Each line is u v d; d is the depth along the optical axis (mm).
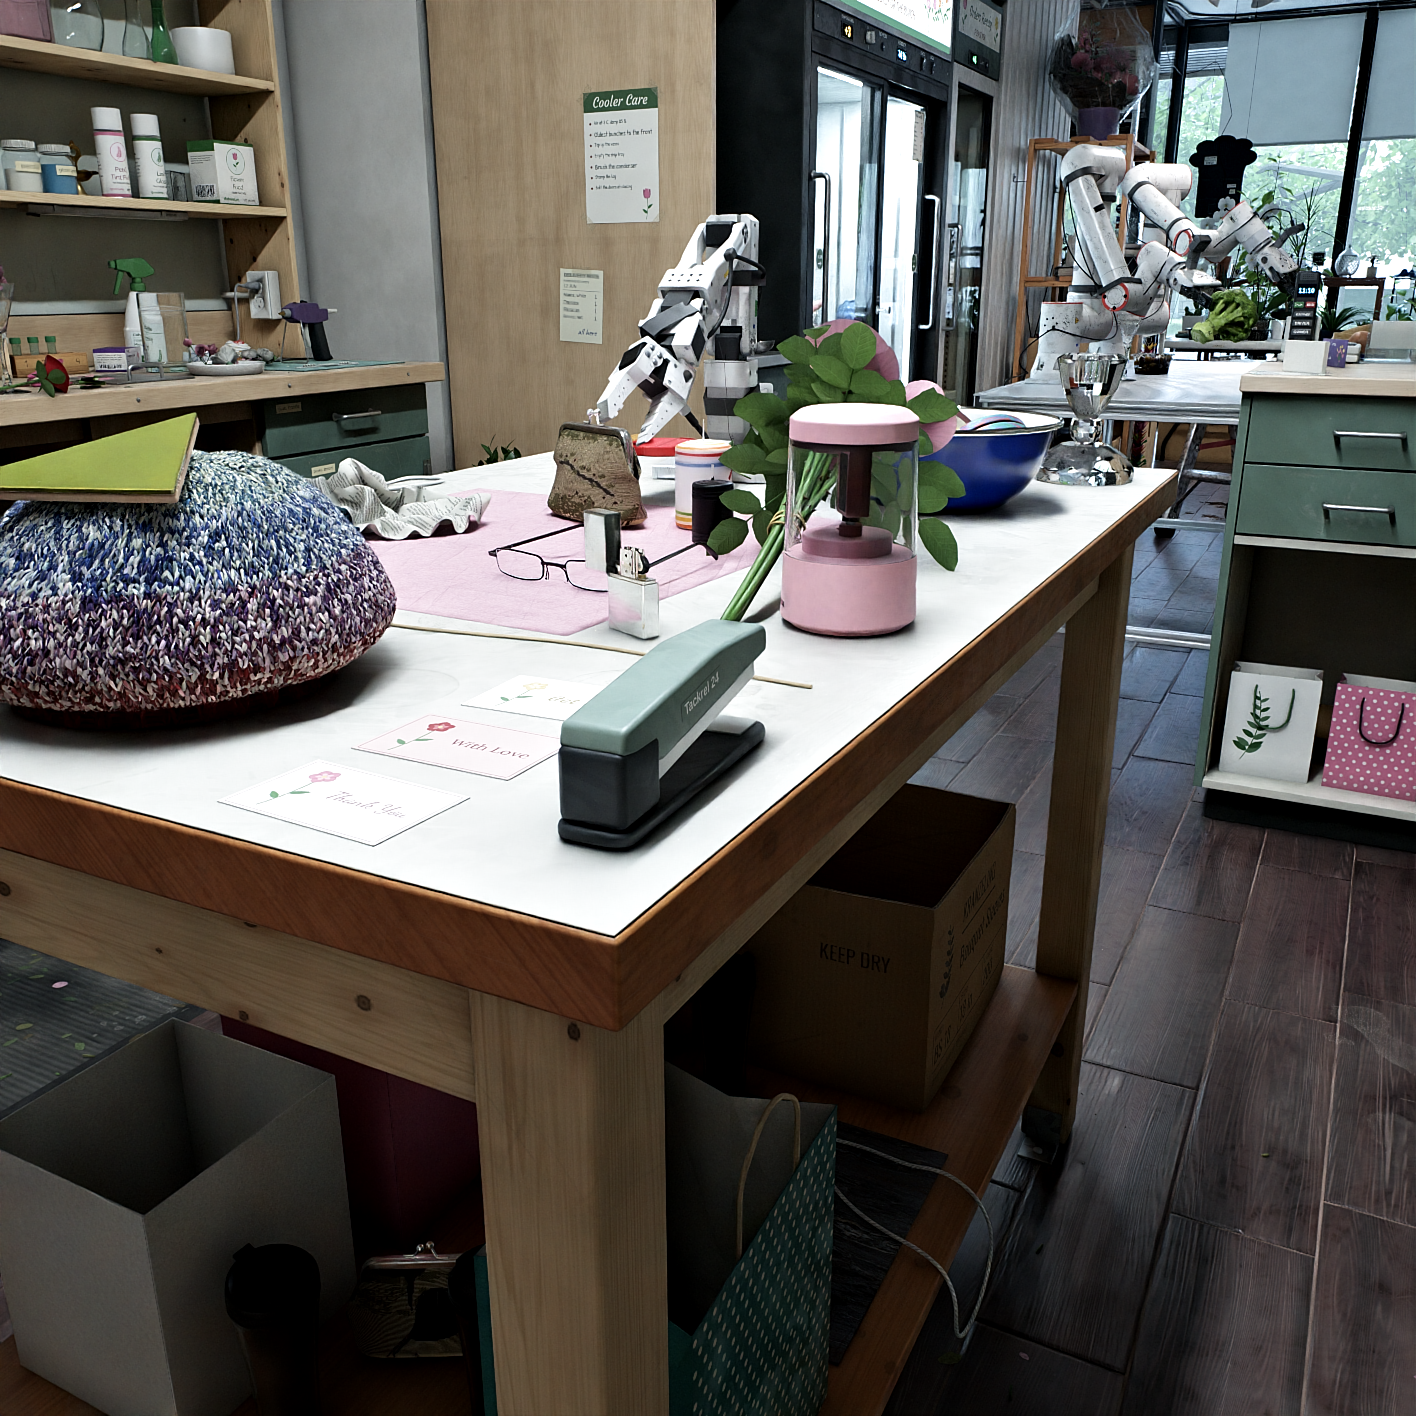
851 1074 1380
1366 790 2578
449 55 3286
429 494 1199
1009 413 1311
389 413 3120
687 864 480
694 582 930
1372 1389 1320
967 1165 1276
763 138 3514
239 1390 1003
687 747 544
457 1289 926
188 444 647
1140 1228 1545
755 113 3505
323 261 3635
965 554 1023
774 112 3480
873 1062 1362
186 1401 954
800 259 3562
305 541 647
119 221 3100
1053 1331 1394
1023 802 2809
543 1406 569
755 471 1017
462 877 470
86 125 2988
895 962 1316
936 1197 1231
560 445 1178
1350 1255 1501
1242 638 3049
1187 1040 1927
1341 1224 1550
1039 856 2545
